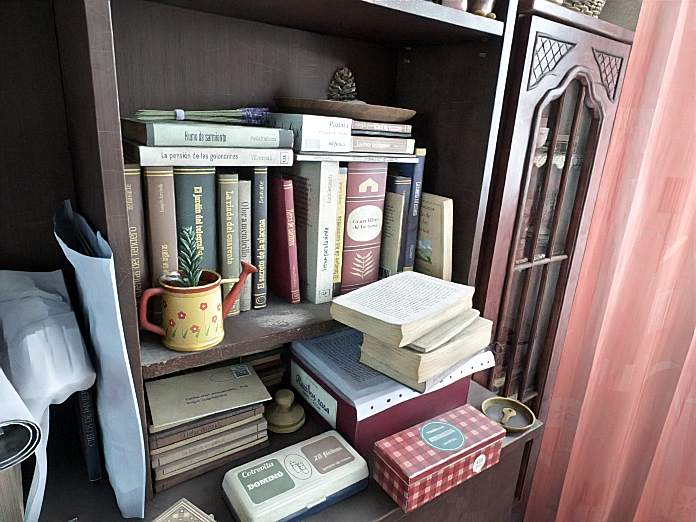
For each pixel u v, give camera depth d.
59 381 0.490
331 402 0.727
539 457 1.332
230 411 0.669
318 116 0.662
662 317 1.044
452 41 0.827
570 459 1.204
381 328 0.620
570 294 1.235
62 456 0.670
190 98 0.737
